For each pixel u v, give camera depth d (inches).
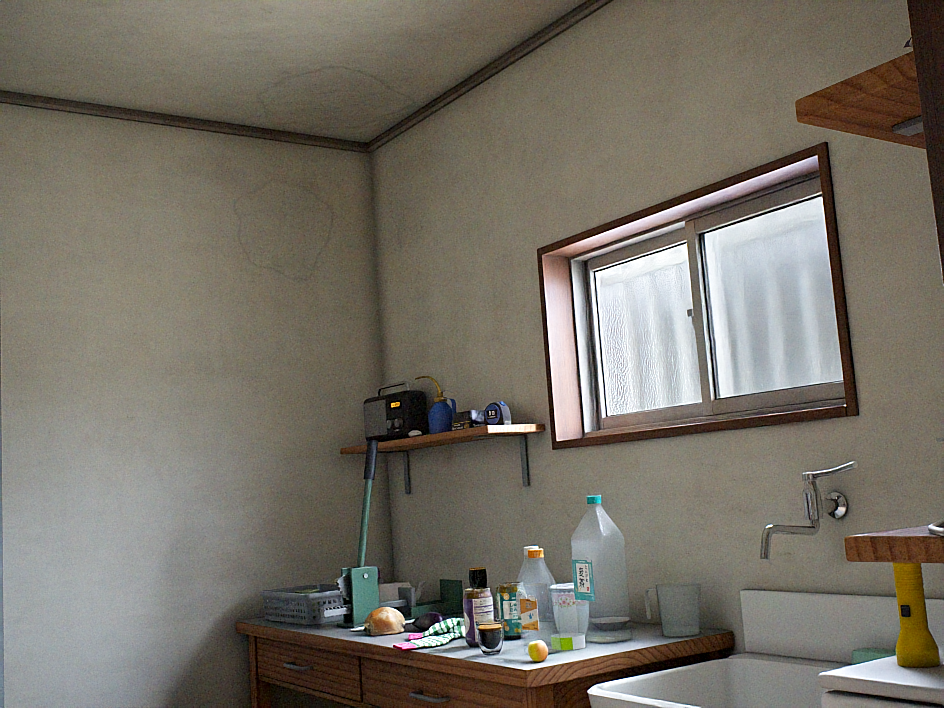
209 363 127.40
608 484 102.88
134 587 118.67
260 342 131.48
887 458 77.51
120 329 122.03
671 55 96.70
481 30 110.93
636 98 100.49
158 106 125.62
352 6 103.53
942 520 32.27
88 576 116.11
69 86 118.03
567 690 80.49
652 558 97.66
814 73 83.48
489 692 83.18
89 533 116.83
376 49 113.85
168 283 126.01
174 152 128.84
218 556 124.54
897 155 77.24
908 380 76.20
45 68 112.89
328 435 134.81
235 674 123.61
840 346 80.67
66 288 119.32
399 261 137.34
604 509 103.31
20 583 112.19
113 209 123.63
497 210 119.20
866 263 79.26
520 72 116.00
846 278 80.70
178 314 126.14
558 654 83.08
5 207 116.93
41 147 120.06
